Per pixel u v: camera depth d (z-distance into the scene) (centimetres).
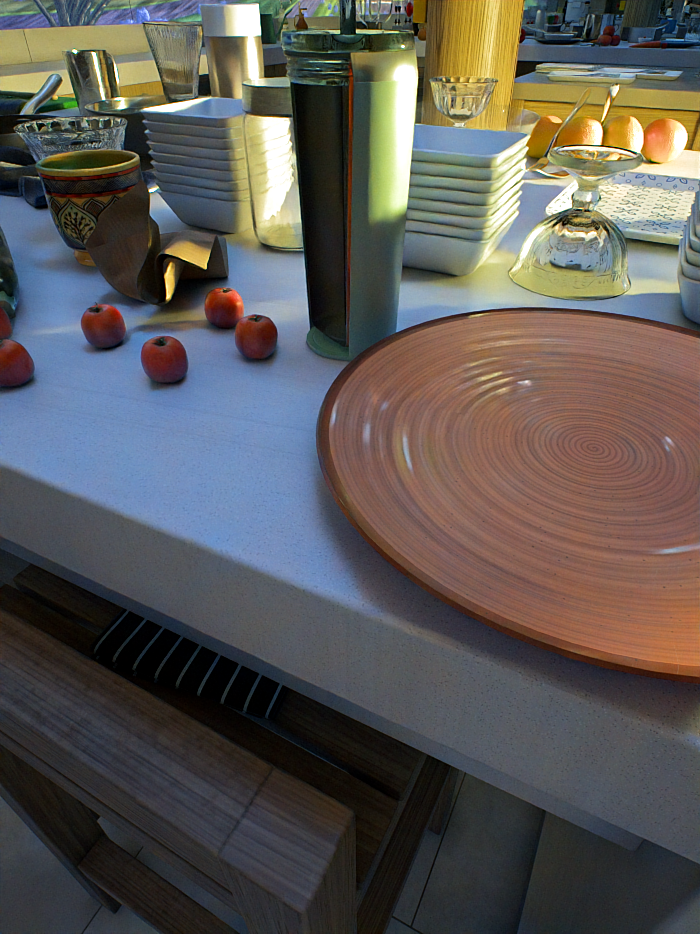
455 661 23.5
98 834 81.0
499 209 50.1
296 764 47.0
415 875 95.7
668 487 29.2
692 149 192.3
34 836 100.2
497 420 33.9
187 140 57.5
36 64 246.4
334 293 44.4
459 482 29.6
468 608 21.6
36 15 250.2
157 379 38.1
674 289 51.4
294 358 41.6
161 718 35.4
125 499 29.9
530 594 23.3
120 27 286.5
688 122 190.0
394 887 71.2
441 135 55.7
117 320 42.0
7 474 32.6
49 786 69.2
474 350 39.8
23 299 50.0
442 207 48.9
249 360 41.3
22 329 45.4
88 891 89.7
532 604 22.6
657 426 33.4
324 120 37.5
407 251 53.2
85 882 82.1
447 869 96.3
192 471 31.6
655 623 22.2
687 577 24.7
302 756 47.5
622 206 69.3
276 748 48.0
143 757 33.6
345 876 34.0
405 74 31.4
